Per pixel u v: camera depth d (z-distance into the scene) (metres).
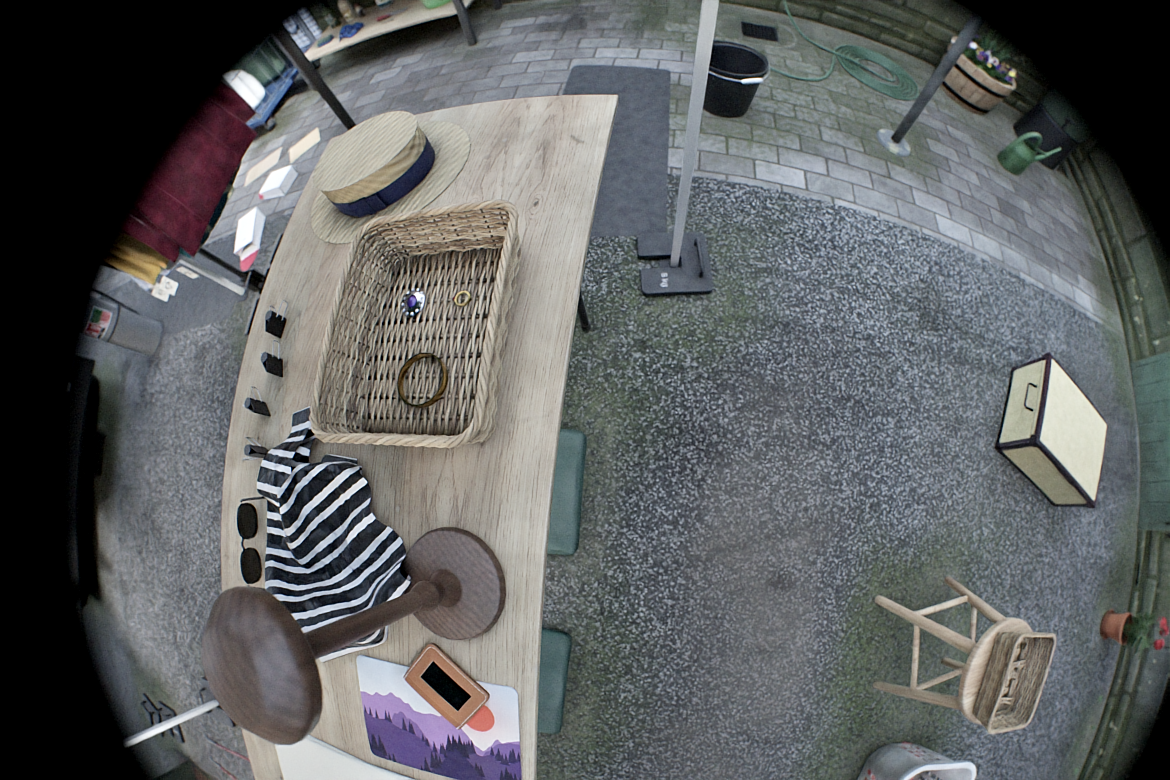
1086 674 1.140
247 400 0.450
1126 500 1.182
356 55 1.362
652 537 1.199
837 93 1.295
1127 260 1.083
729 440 1.212
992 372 1.218
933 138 1.284
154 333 1.218
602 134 0.504
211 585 1.198
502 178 0.501
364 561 0.461
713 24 0.387
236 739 1.158
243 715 0.135
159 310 1.282
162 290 0.678
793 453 1.208
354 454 0.482
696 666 1.179
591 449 1.213
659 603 1.190
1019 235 1.257
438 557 0.453
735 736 1.164
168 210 0.470
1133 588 1.141
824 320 1.229
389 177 0.449
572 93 1.293
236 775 1.145
